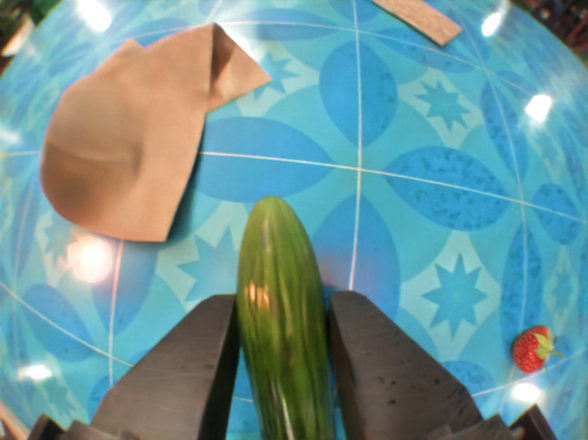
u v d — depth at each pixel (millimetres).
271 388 78
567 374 91
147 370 59
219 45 166
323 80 155
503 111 152
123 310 121
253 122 147
